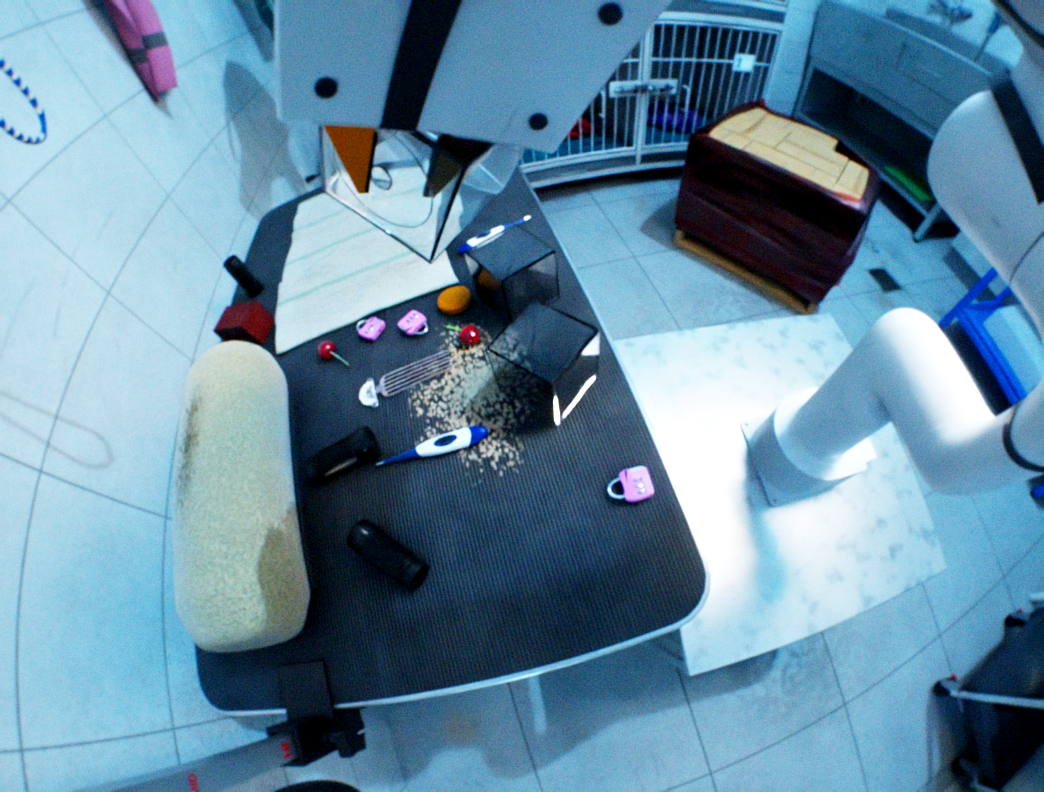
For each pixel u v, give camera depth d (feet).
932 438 0.709
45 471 0.760
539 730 2.518
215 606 0.726
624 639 1.008
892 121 4.762
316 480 1.220
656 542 1.114
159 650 1.056
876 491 1.465
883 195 5.053
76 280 0.941
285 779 1.365
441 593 1.099
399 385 1.406
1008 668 1.751
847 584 1.322
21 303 0.672
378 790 2.014
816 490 1.430
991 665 1.779
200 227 1.860
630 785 2.275
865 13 2.911
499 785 2.340
